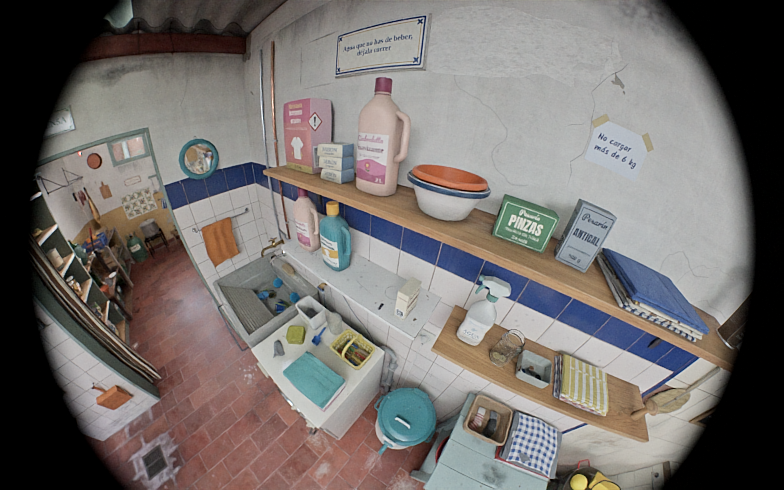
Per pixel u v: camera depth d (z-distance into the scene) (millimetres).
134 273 1962
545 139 363
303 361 821
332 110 671
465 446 662
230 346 1596
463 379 893
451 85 427
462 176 483
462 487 503
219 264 1304
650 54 138
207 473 644
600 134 282
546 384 413
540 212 330
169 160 777
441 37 373
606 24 165
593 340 442
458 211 403
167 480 456
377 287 764
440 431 1115
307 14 517
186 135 809
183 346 1415
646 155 232
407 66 449
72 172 936
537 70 302
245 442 941
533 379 434
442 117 480
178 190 888
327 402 712
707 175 141
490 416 754
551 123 340
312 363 817
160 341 1348
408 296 575
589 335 449
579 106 287
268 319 1291
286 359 920
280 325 1135
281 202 1198
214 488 579
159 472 468
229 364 1440
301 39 590
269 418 1156
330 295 1313
